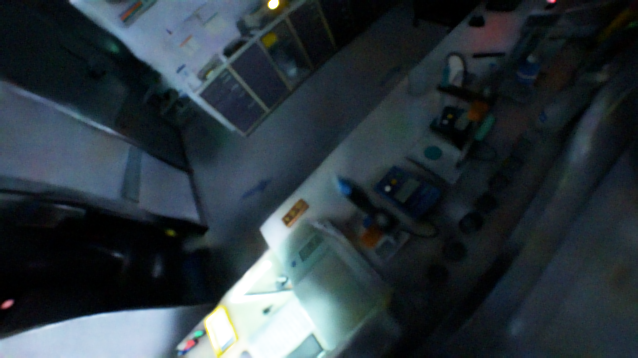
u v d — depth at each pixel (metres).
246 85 2.154
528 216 0.299
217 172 2.551
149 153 2.230
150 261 2.361
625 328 0.117
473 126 0.355
